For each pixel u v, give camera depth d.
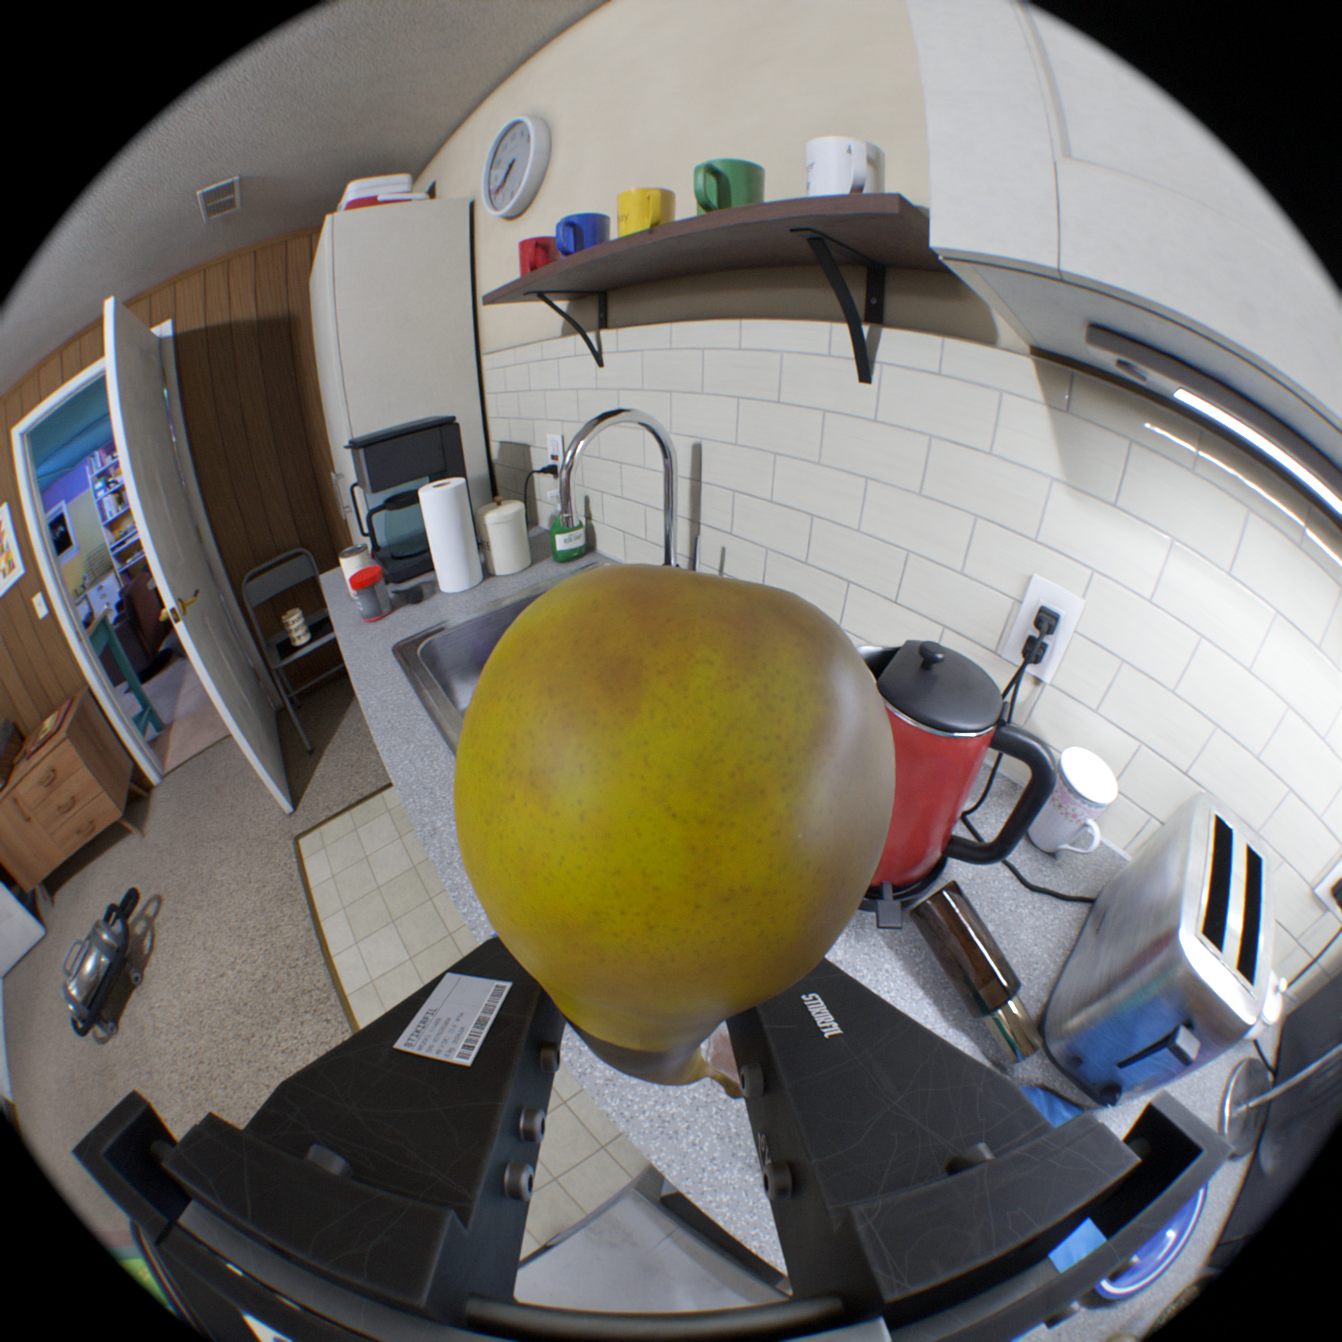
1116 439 0.286
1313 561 0.134
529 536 1.186
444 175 0.786
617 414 0.585
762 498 0.681
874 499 0.547
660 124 0.384
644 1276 0.198
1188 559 0.273
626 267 0.489
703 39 0.208
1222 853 0.231
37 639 0.745
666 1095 0.301
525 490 1.023
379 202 0.734
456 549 0.890
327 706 2.067
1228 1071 0.157
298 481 1.630
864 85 0.189
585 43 0.270
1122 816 0.425
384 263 0.748
